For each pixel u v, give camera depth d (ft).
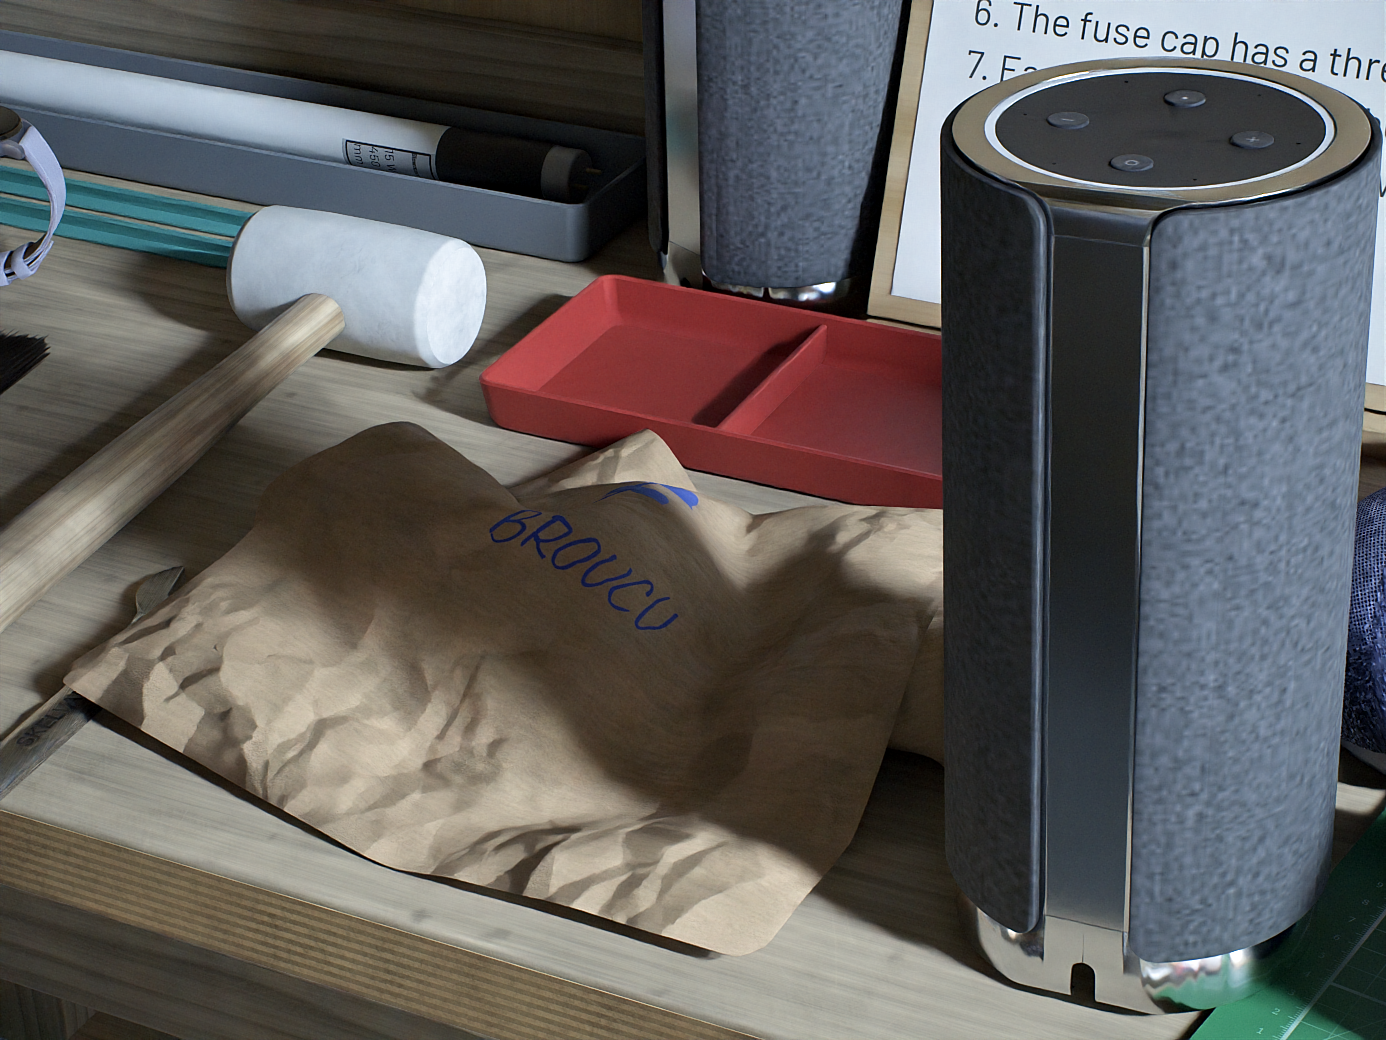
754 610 3.163
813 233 3.797
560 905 2.770
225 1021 3.192
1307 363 2.301
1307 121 2.361
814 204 3.776
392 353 3.745
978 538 2.446
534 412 3.589
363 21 4.454
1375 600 2.795
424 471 3.192
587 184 4.240
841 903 2.763
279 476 3.310
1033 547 2.393
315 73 4.542
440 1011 2.783
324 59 4.522
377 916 2.766
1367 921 2.707
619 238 4.157
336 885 2.805
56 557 3.251
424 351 3.717
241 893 2.836
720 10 3.656
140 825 2.900
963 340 2.382
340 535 3.185
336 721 2.976
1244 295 2.244
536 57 4.340
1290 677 2.443
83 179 4.394
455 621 3.033
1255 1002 2.606
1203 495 2.323
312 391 3.746
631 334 3.846
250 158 4.235
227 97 4.426
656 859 2.757
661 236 3.908
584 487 3.310
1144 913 2.522
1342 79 3.499
